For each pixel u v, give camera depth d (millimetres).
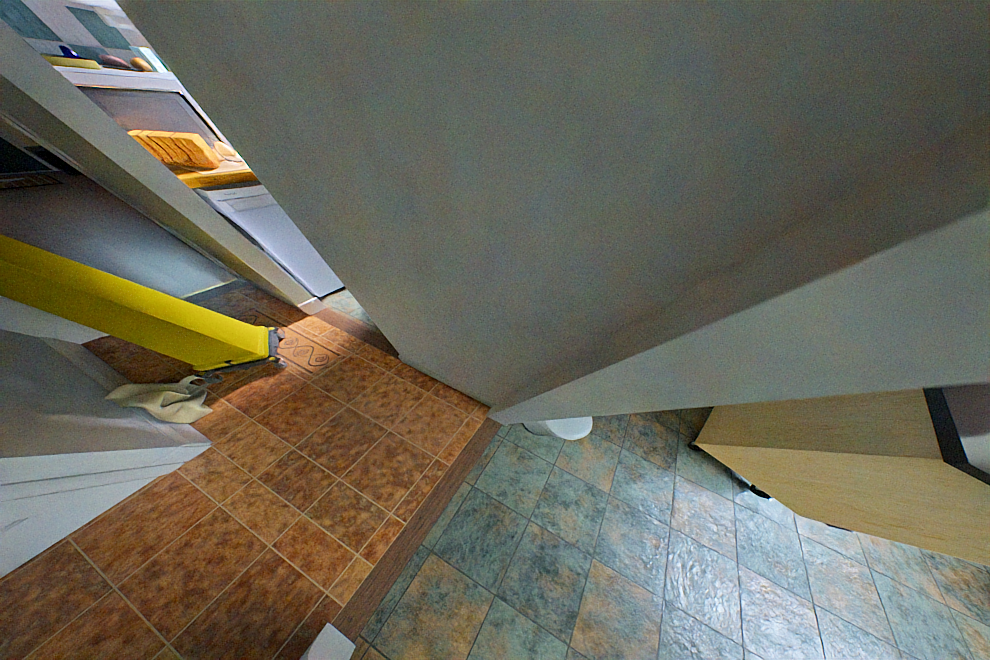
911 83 86
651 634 782
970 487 551
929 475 589
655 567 898
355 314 1565
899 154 99
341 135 222
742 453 966
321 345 1368
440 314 491
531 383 604
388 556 823
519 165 172
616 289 226
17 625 640
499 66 132
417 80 156
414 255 343
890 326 97
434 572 812
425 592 778
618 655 743
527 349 438
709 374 171
